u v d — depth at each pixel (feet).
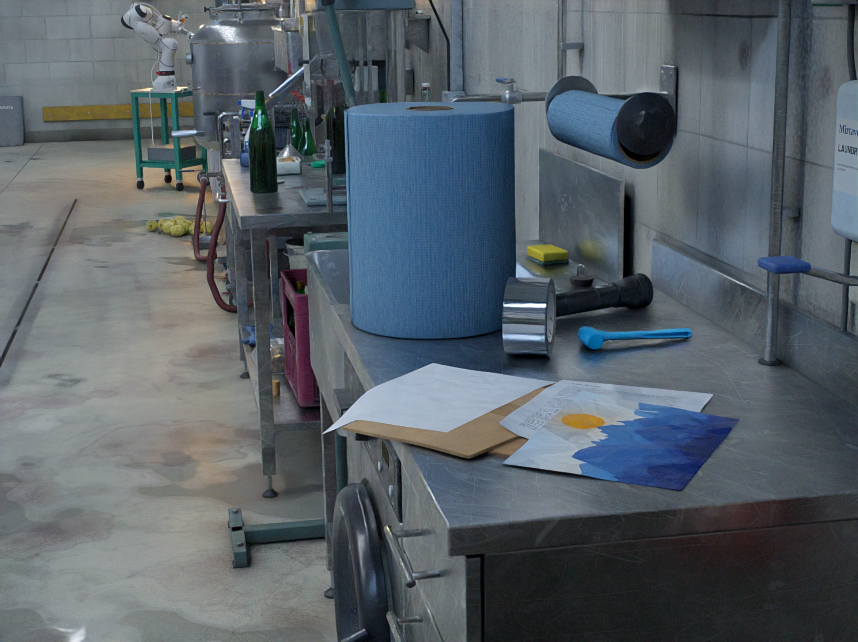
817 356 6.190
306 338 13.242
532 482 5.044
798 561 4.929
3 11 45.597
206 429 15.268
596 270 9.284
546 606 4.784
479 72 12.933
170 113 47.284
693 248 7.775
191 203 32.155
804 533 4.907
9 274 24.187
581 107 7.136
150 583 11.269
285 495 13.198
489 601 4.739
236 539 11.770
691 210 7.770
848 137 5.124
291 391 14.072
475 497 4.906
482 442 5.427
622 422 5.668
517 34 11.427
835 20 5.952
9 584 11.304
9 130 45.540
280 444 14.706
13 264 25.102
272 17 26.269
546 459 5.251
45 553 11.924
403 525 6.066
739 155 7.058
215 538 12.181
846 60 5.877
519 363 6.666
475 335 7.203
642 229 8.618
